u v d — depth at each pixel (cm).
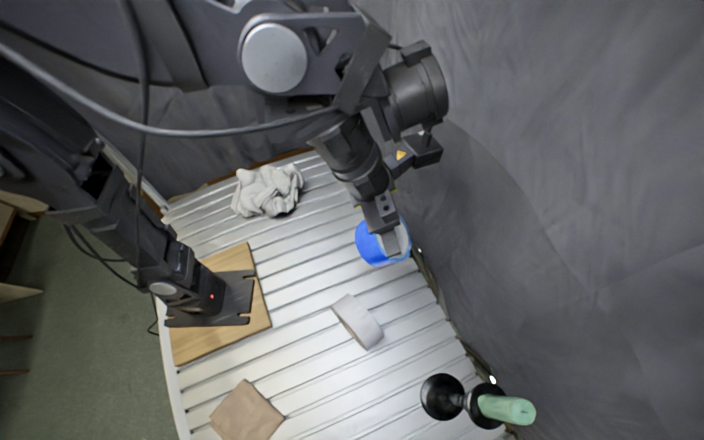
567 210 17.9
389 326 47.2
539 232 21.7
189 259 32.7
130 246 21.0
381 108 16.3
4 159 11.1
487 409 24.2
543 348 28.8
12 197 143.2
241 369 42.7
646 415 16.0
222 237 52.6
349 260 52.0
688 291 11.3
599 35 10.8
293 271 50.3
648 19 9.6
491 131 22.8
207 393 40.7
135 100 32.4
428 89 15.4
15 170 11.6
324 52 10.9
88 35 8.1
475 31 16.4
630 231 13.3
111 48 8.4
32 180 12.4
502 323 33.1
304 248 52.4
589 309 19.6
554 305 23.2
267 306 47.3
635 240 13.2
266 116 16.4
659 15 9.4
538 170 19.9
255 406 40.0
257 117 49.7
